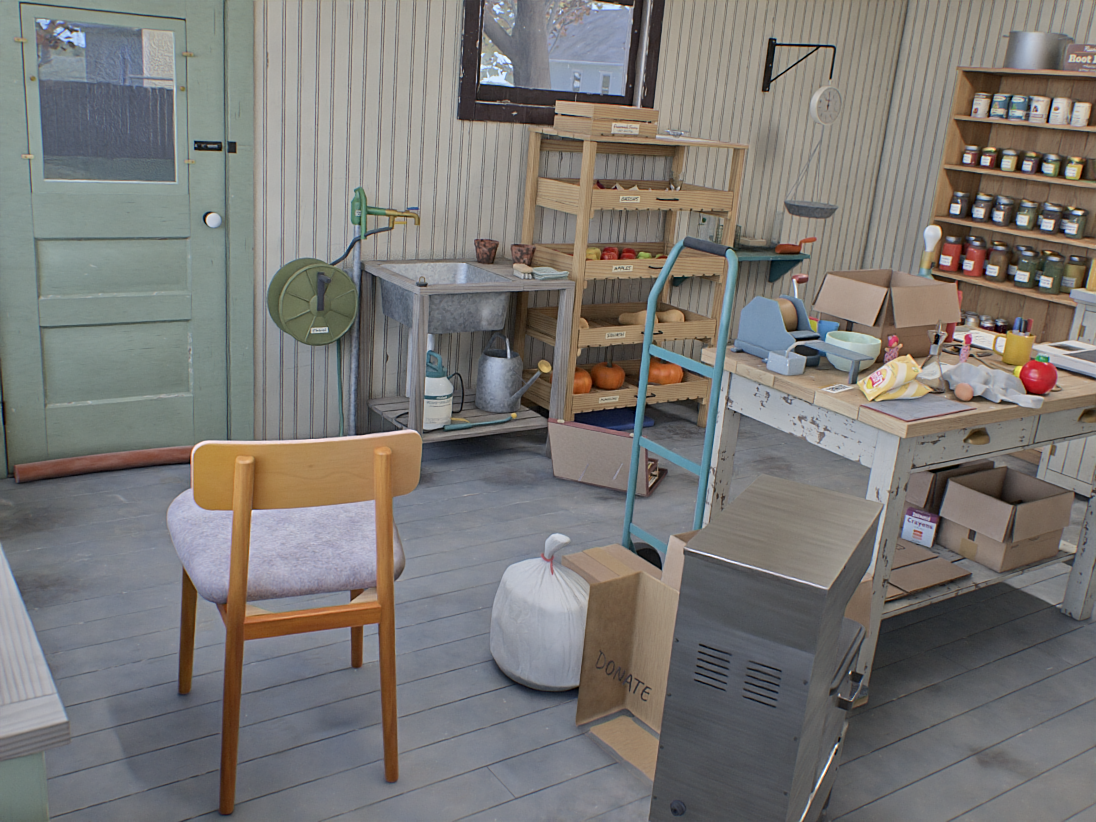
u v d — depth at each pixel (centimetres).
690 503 422.6
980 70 508.9
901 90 589.1
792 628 176.1
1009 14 532.2
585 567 304.5
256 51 394.4
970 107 530.4
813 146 572.0
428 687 280.6
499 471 438.5
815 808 218.8
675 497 427.4
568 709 276.4
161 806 227.9
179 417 419.7
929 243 346.2
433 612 319.7
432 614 318.5
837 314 320.6
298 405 446.7
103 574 324.7
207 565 222.8
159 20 373.3
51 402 391.9
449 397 428.1
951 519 339.2
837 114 512.7
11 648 126.4
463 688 281.6
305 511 247.1
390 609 229.3
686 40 503.7
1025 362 328.5
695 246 287.5
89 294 388.0
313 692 273.9
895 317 309.0
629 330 474.2
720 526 192.1
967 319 539.0
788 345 300.4
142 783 234.5
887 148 600.7
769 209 567.5
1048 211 512.0
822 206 531.8
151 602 310.9
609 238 512.9
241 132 398.3
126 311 396.3
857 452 276.5
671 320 507.2
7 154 359.1
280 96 404.3
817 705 190.1
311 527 240.5
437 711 270.5
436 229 458.7
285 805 231.5
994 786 260.3
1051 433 305.4
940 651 323.5
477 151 458.6
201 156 394.9
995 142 543.4
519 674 281.4
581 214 442.1
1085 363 320.8
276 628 220.5
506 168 469.2
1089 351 335.3
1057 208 492.8
